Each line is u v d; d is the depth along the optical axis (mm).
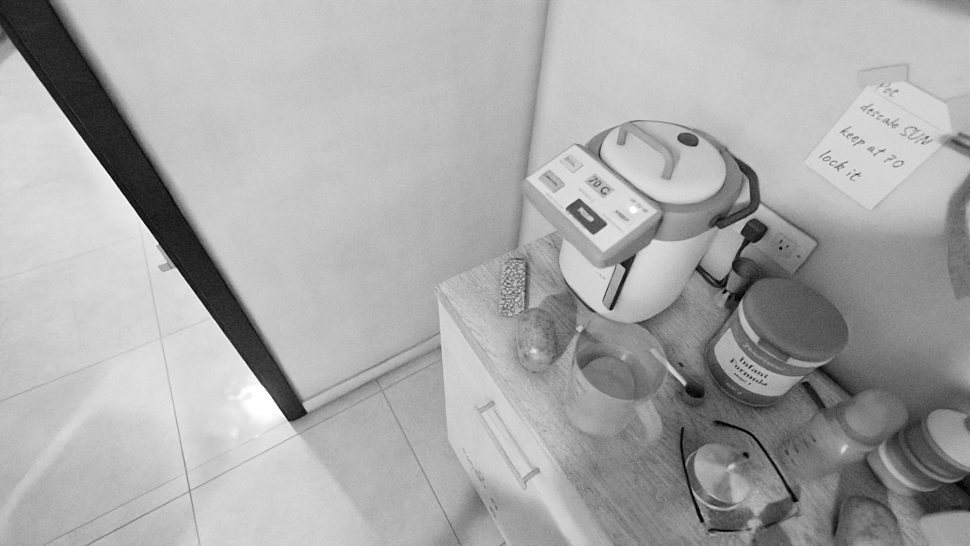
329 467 1395
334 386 1498
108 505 1298
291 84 802
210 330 1692
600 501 600
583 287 776
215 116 767
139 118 709
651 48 811
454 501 1350
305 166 922
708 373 733
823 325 610
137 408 1485
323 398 1496
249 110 791
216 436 1439
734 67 697
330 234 1073
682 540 574
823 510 606
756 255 787
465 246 1399
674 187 593
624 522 585
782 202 713
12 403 1476
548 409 682
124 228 2011
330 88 845
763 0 628
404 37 860
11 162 2269
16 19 559
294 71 790
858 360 704
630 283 693
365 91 888
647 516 591
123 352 1616
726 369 690
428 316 1541
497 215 1386
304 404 1457
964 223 509
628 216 567
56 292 1770
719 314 815
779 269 760
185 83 712
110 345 1631
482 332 766
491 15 931
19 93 2684
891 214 594
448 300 807
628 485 615
